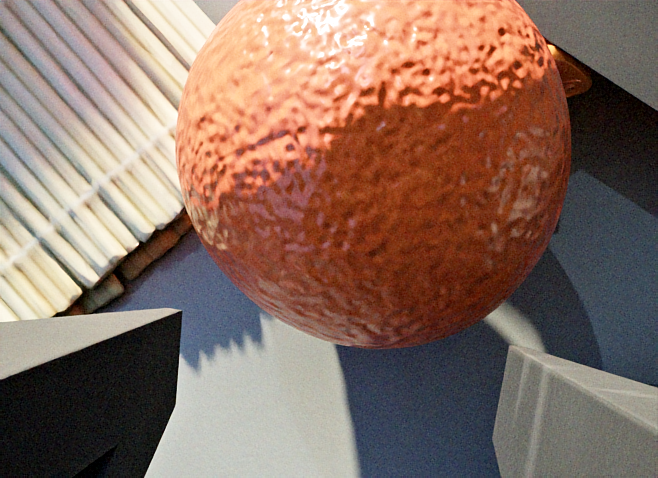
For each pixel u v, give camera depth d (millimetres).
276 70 172
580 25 233
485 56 173
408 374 255
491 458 252
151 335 87
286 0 179
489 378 254
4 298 255
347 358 257
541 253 196
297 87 170
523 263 189
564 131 187
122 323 84
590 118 257
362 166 168
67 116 257
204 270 261
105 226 256
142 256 259
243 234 182
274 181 172
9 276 256
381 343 196
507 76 174
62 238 257
